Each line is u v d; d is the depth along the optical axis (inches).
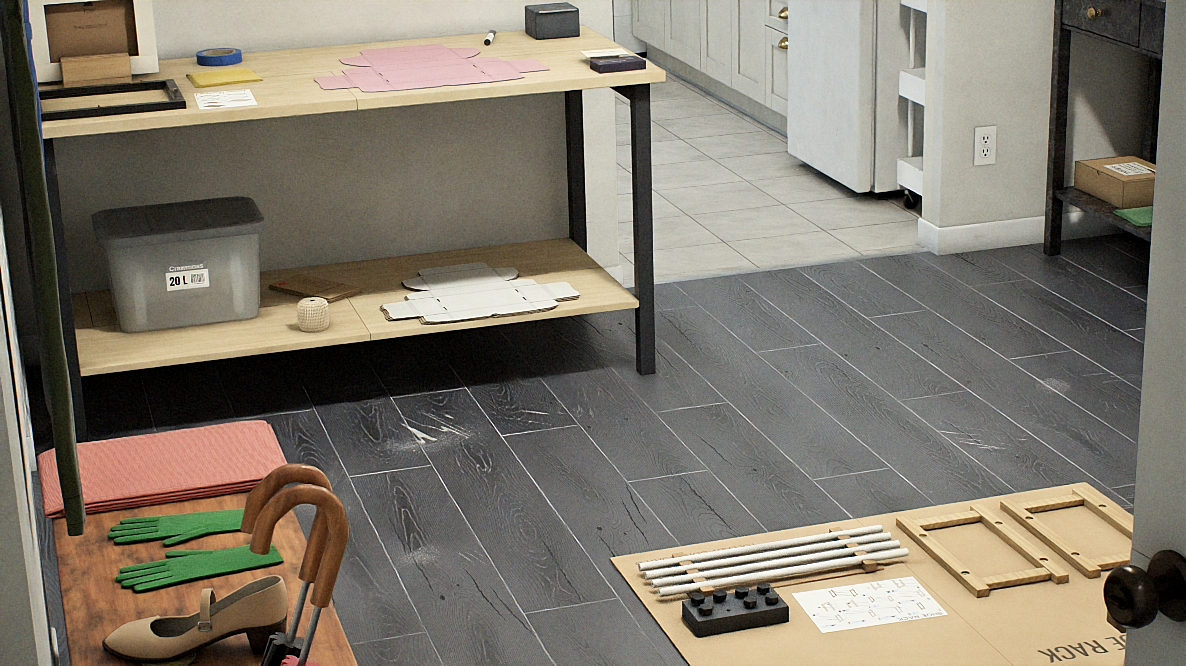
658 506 168.75
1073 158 236.95
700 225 250.04
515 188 217.26
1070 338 206.08
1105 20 215.80
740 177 272.20
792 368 199.88
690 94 323.11
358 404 193.68
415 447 182.79
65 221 203.88
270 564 117.53
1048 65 232.22
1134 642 71.78
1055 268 228.97
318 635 109.11
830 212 254.06
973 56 228.98
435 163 213.72
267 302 199.28
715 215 254.25
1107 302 216.82
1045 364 198.95
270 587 106.14
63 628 150.47
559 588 154.54
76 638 109.57
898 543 157.82
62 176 202.43
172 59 200.93
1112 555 156.80
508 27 211.62
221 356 185.55
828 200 259.56
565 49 200.16
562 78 186.69
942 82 229.07
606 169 219.74
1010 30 229.39
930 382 195.04
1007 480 171.90
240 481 127.89
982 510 163.84
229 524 122.78
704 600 147.89
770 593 147.90
